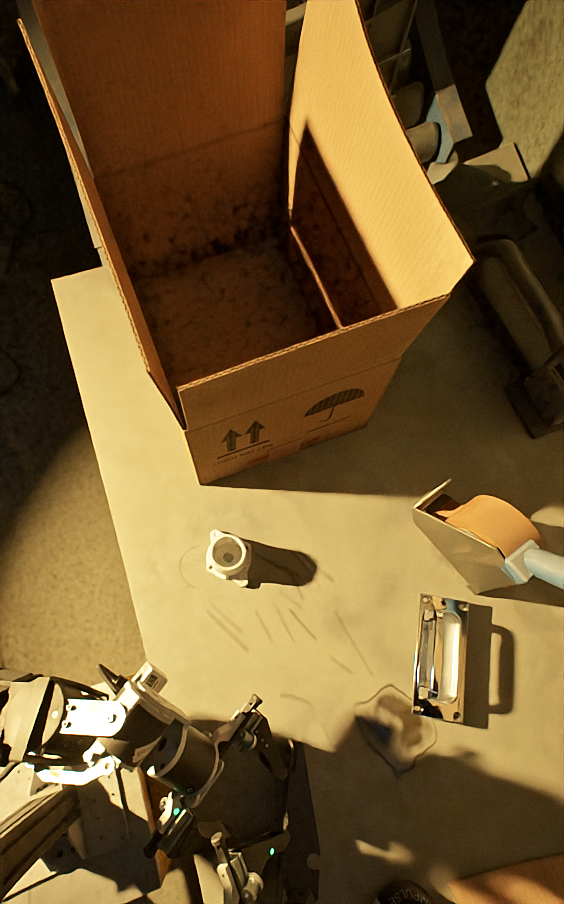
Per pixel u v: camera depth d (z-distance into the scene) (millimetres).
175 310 809
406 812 632
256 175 727
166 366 784
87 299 830
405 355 793
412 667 675
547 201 851
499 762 645
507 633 684
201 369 781
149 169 663
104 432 769
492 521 592
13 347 1791
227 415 553
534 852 623
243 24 590
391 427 763
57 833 865
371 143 530
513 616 689
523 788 638
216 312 807
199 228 777
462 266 464
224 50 598
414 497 734
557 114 822
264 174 731
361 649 681
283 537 722
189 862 1378
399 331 493
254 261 831
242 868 512
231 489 742
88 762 459
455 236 462
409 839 625
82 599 1560
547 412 732
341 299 685
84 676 1503
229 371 437
